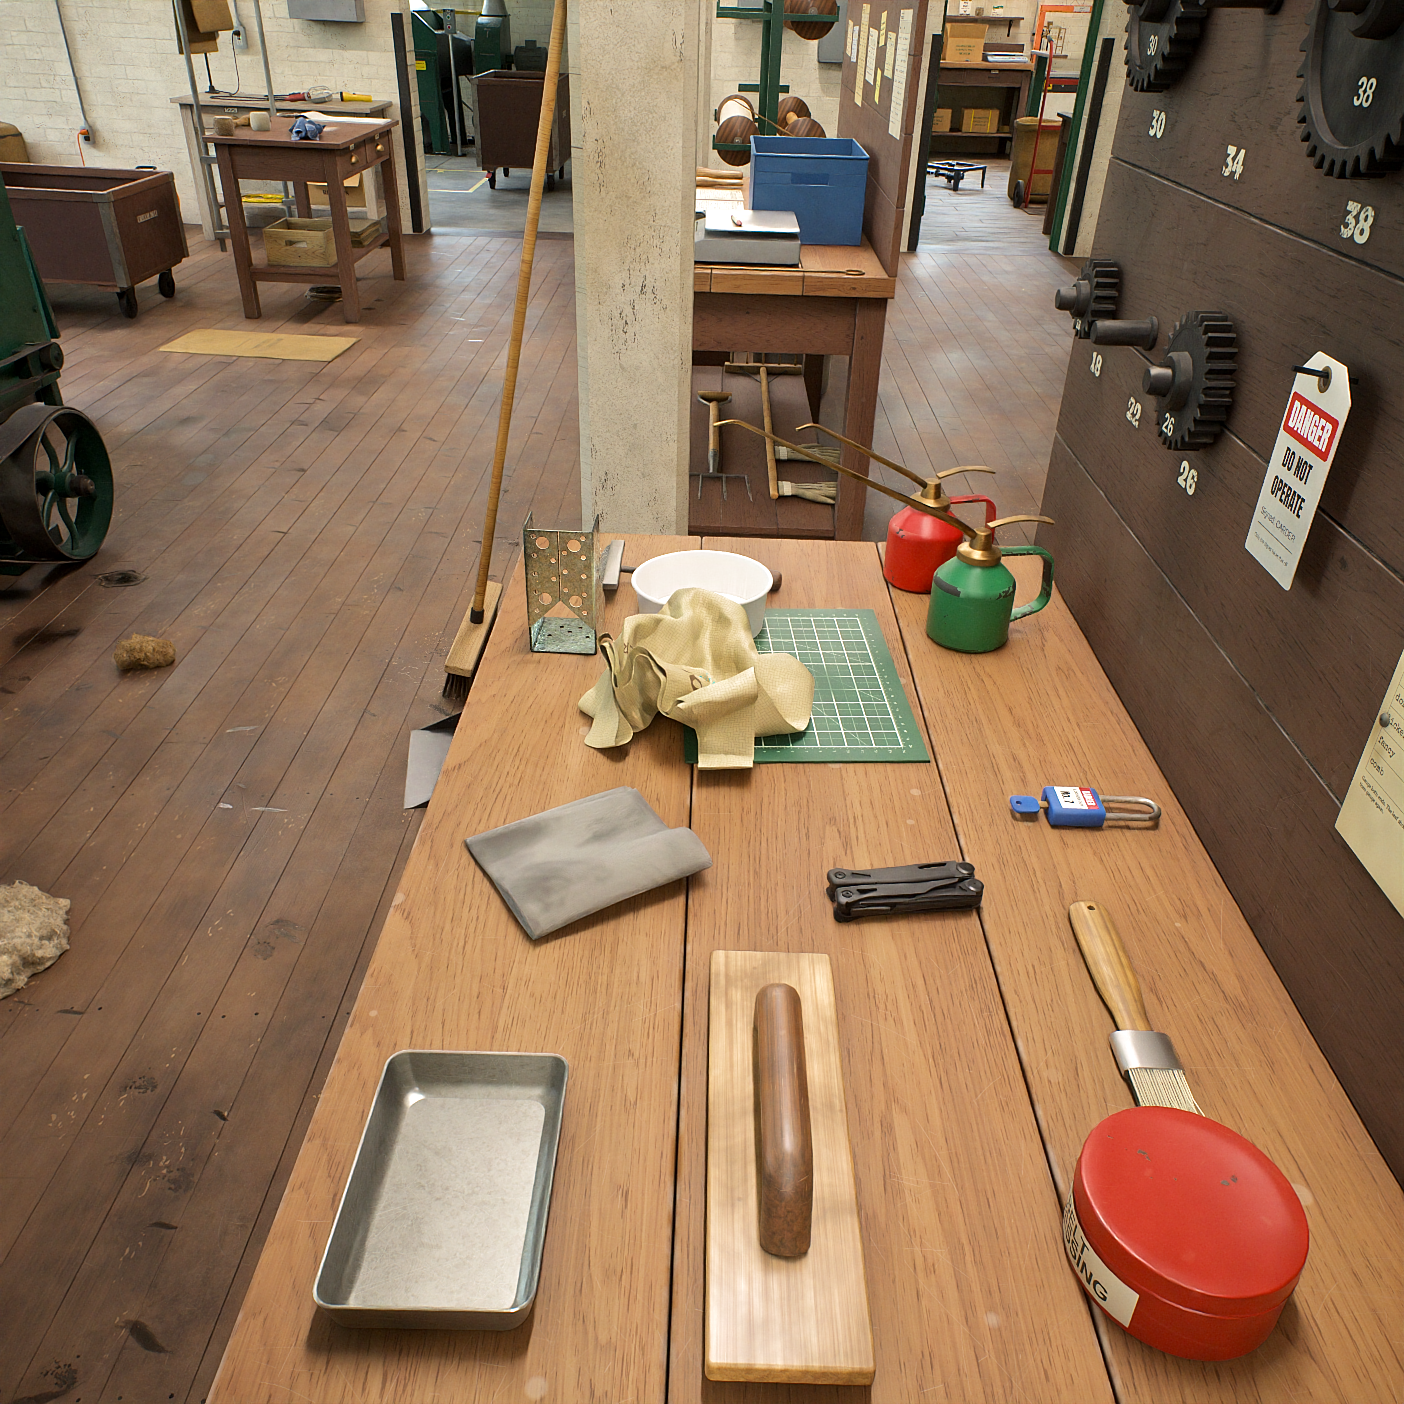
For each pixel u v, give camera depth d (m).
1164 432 0.994
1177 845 0.955
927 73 7.319
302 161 5.427
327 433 4.385
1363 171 0.711
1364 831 0.726
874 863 0.922
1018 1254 0.641
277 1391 0.569
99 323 5.591
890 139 2.902
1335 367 0.743
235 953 2.045
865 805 0.988
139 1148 1.706
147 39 7.291
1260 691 0.866
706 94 4.856
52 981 1.979
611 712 1.044
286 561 3.418
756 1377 0.564
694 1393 0.573
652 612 1.203
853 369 3.010
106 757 2.542
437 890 0.879
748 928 0.854
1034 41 12.073
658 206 2.302
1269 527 0.819
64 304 5.870
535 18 12.324
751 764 0.993
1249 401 0.901
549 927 0.832
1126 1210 0.604
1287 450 0.798
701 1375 0.580
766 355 4.914
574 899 0.844
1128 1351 0.598
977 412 4.866
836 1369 0.561
